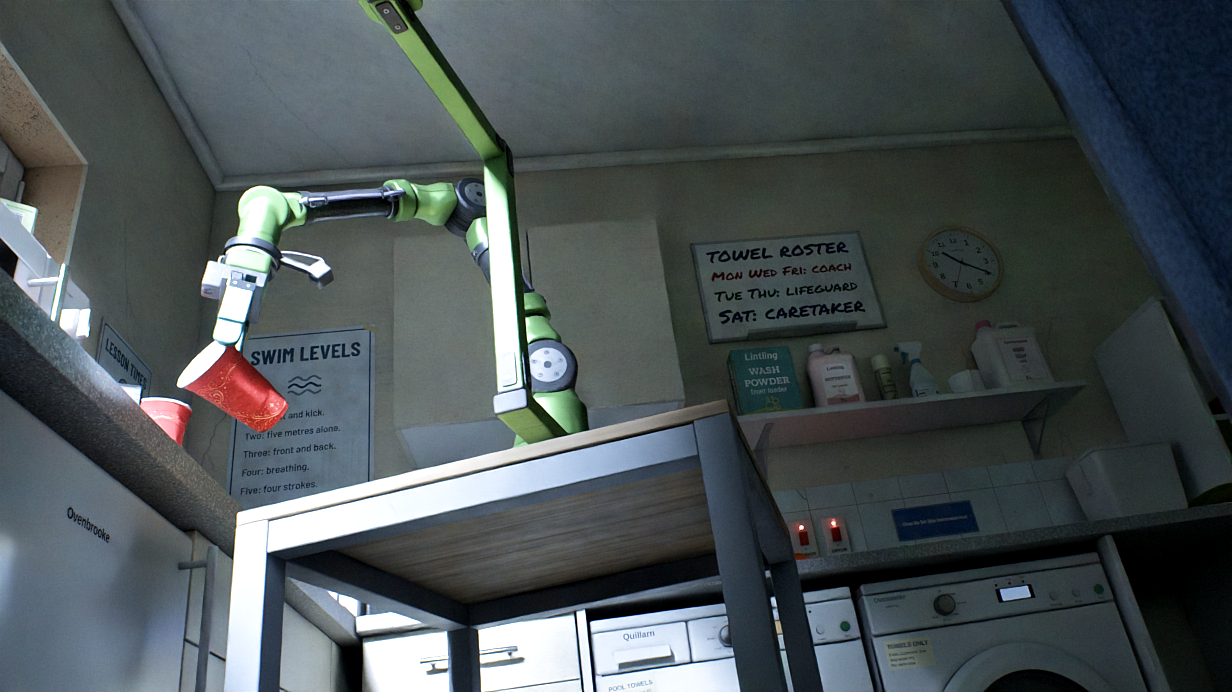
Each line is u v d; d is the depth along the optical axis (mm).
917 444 2888
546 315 1354
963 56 3152
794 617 1320
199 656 1060
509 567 1300
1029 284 3229
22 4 1976
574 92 3031
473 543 1176
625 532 1233
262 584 959
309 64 2759
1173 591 2721
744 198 3310
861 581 2200
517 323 1086
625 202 3257
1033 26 488
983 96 3355
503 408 1034
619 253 2773
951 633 2051
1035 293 3212
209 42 2631
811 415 2649
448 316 2619
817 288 3128
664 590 1406
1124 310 3208
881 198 3363
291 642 1584
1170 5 454
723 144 3379
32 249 1112
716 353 2988
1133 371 2898
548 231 2791
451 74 1086
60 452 862
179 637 1093
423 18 2673
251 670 919
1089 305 3206
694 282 3115
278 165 3124
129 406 954
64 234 2123
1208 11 449
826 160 3430
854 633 2027
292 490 2648
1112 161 431
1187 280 387
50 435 847
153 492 1089
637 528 1225
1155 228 405
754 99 3189
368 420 2772
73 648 853
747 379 2789
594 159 3290
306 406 2777
